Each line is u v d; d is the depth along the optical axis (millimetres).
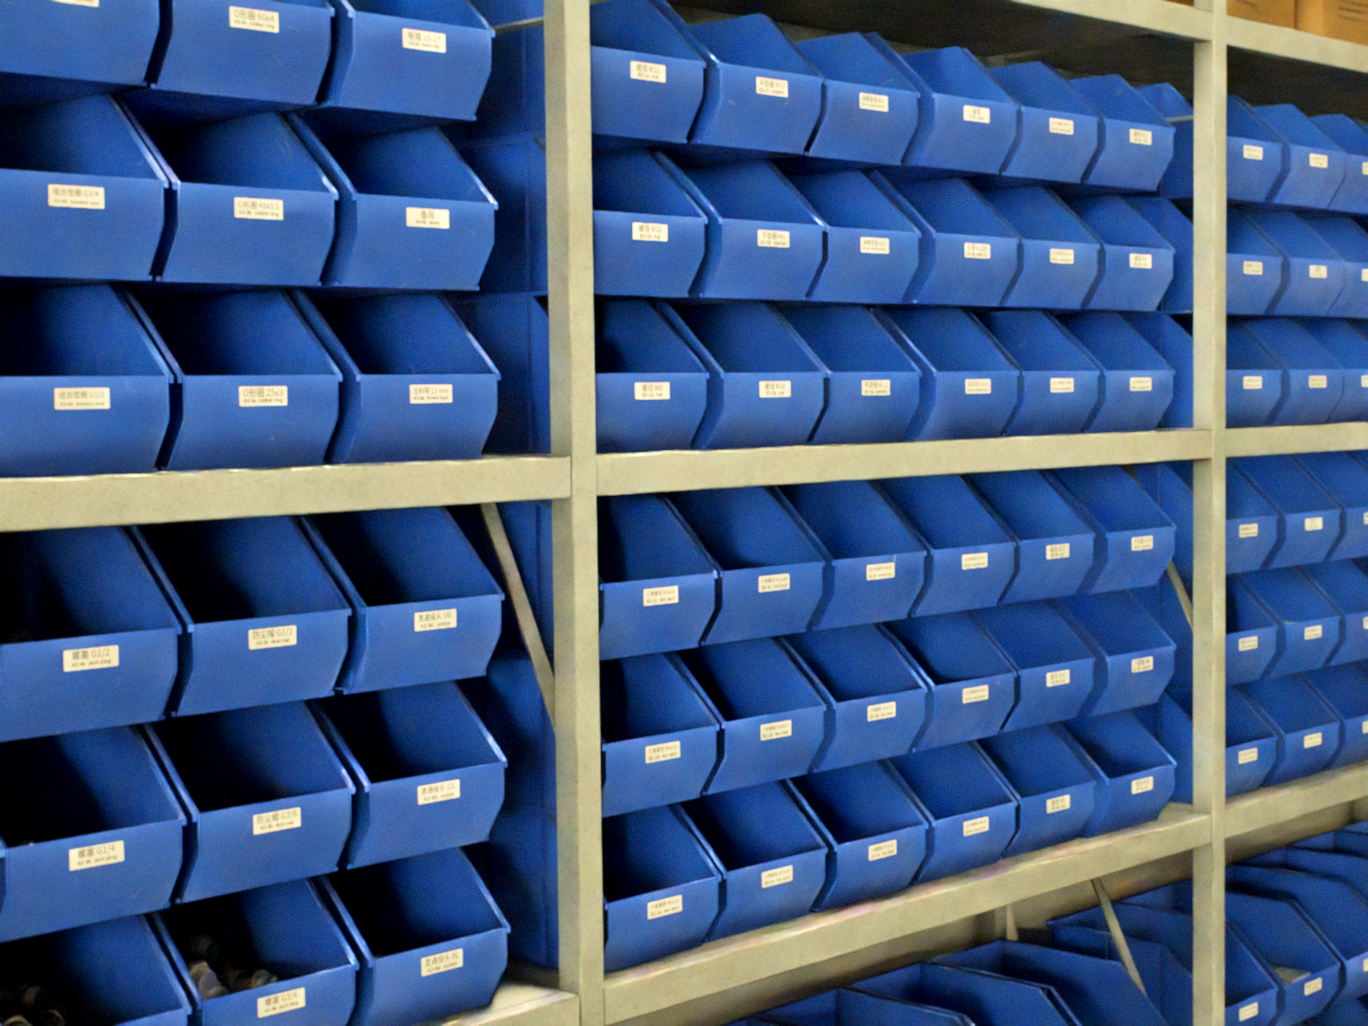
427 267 2470
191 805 2257
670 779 2759
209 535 2562
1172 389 3565
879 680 3175
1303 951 4091
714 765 2840
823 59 3192
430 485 2434
